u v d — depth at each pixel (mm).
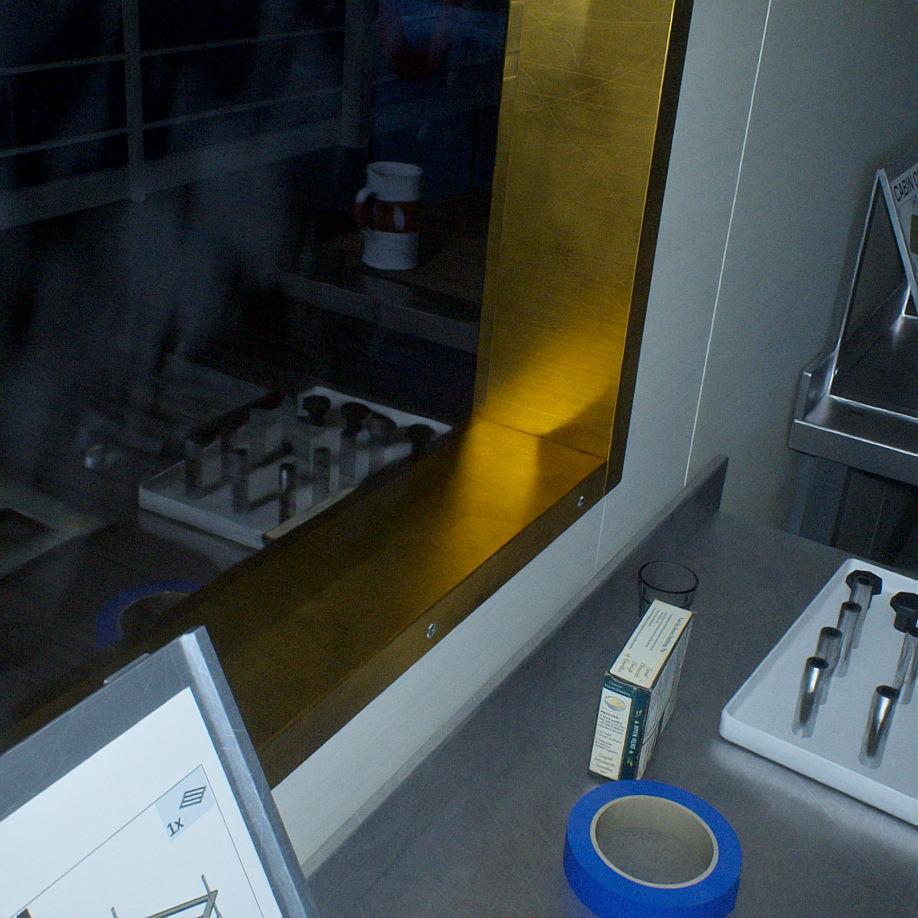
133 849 502
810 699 958
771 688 1025
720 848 829
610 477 997
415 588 793
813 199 1339
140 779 509
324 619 755
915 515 2933
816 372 1514
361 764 782
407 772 814
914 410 1572
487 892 811
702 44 936
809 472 1736
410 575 807
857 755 960
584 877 803
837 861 864
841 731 984
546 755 934
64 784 482
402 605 775
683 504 1180
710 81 973
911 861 871
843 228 1495
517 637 953
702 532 1255
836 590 1169
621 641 1073
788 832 885
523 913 798
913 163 1569
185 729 531
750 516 1506
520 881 822
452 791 879
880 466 1492
